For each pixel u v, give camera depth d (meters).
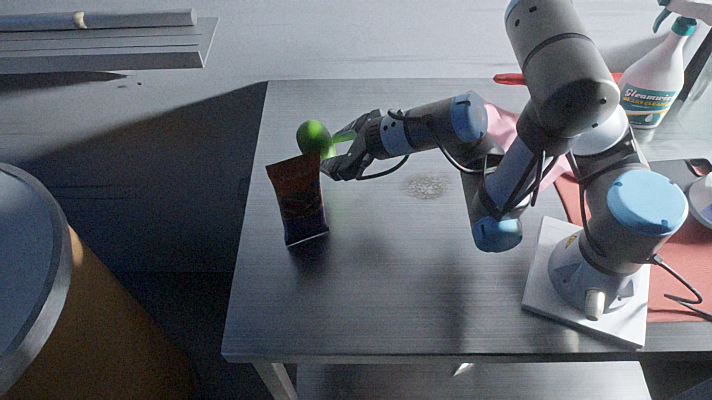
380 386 1.332
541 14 0.495
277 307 0.734
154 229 1.551
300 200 0.710
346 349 0.693
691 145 0.912
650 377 1.515
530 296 0.718
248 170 1.307
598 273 0.653
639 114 0.909
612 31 0.945
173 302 1.712
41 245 0.836
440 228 0.812
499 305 0.727
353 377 1.348
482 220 0.606
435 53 0.996
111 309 1.003
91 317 0.913
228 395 1.516
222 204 1.435
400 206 0.841
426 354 0.686
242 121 1.159
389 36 0.964
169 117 1.149
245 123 1.164
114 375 0.997
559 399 1.297
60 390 0.847
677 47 0.803
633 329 0.683
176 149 1.241
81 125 1.172
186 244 1.624
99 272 1.003
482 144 0.654
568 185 0.859
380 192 0.861
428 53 0.996
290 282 0.759
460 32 0.954
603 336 0.690
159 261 1.722
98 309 0.942
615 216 0.577
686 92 0.997
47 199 0.884
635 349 0.681
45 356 0.791
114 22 0.894
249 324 0.718
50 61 0.827
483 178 0.607
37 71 0.845
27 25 0.898
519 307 0.724
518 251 0.782
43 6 0.910
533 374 1.340
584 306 0.663
